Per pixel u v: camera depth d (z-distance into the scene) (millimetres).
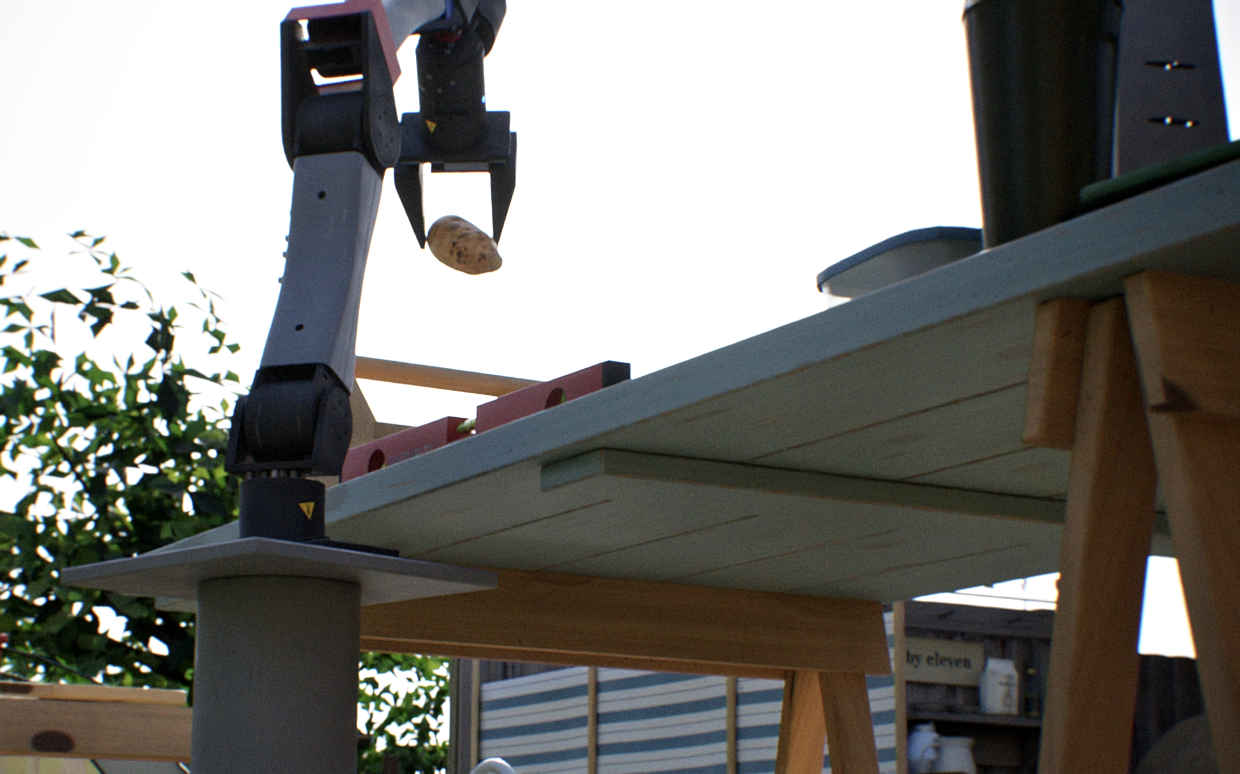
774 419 1709
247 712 1833
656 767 7294
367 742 12052
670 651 2454
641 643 2442
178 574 1852
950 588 2496
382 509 2082
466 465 1949
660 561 2346
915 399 1642
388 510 2087
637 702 7401
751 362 1612
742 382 1619
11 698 3731
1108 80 1450
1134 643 1389
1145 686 9688
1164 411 1308
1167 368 1305
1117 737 1387
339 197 2008
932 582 2457
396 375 2567
